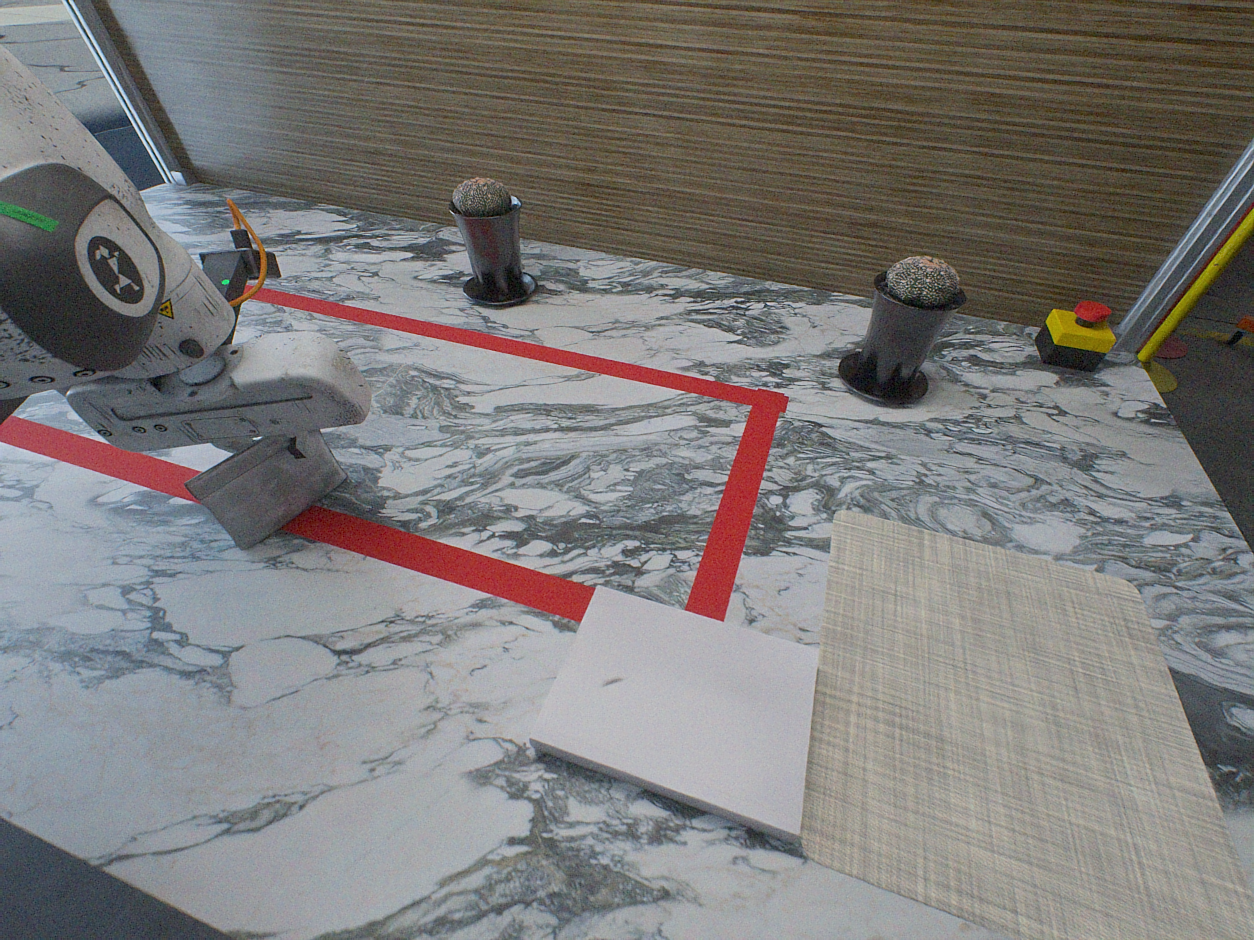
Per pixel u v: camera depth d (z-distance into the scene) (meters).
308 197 1.117
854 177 0.789
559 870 0.339
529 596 0.477
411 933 0.315
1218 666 0.451
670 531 0.534
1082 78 0.646
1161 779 0.386
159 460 0.579
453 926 0.318
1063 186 0.721
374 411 0.650
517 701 0.412
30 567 0.481
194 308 0.355
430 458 0.596
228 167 1.129
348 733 0.391
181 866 0.334
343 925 0.317
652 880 0.337
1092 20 0.612
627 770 0.359
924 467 0.612
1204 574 0.519
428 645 0.441
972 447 0.640
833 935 0.321
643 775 0.357
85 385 0.392
